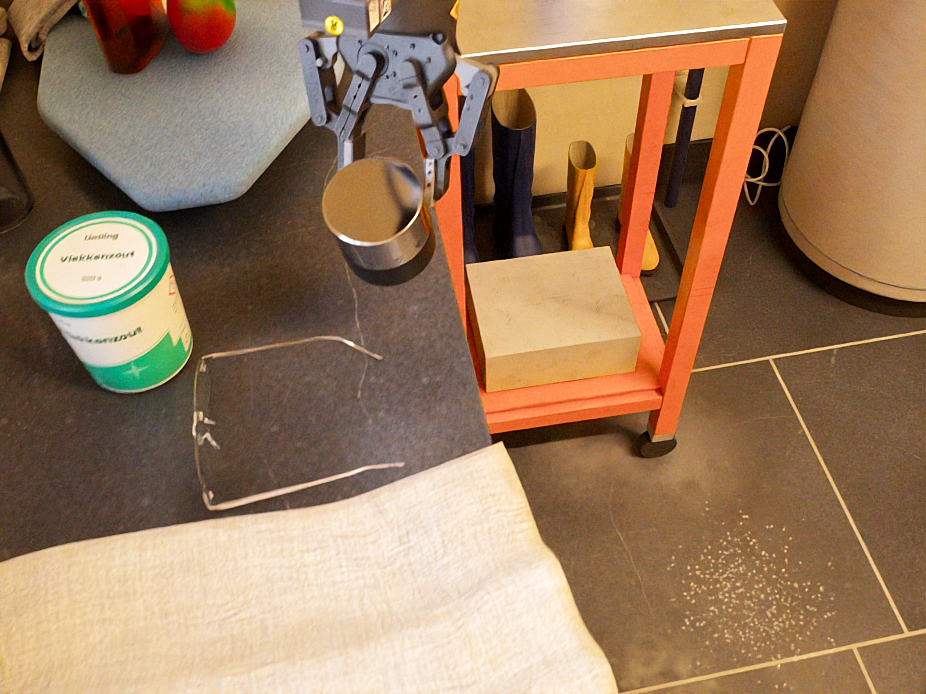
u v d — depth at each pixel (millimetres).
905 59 1536
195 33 862
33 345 743
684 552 1612
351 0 487
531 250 1983
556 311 1546
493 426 1552
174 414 697
